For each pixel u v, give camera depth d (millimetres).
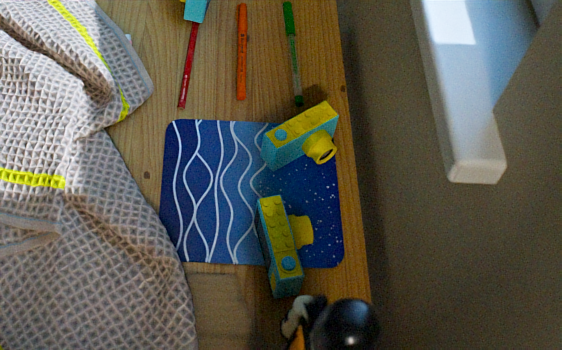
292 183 744
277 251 648
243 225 712
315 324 392
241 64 835
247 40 872
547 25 393
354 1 906
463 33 505
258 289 673
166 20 890
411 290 616
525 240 408
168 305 637
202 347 635
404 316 633
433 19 513
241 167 755
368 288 676
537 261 393
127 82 807
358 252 699
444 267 538
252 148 770
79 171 723
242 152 767
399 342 645
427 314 572
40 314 639
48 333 624
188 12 867
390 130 707
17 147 737
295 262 640
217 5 909
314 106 753
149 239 673
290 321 484
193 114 800
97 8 895
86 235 690
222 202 728
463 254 501
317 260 691
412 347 606
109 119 758
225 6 908
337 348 372
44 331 626
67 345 615
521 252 412
